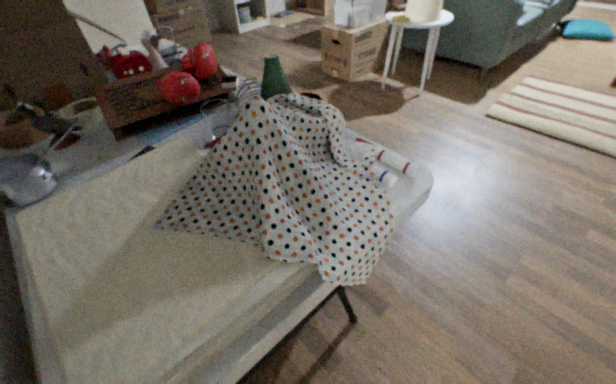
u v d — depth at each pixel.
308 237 0.396
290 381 0.941
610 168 1.564
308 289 0.384
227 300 0.341
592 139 1.680
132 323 0.328
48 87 0.755
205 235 0.411
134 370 0.294
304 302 0.373
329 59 2.511
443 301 1.100
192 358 0.309
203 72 0.713
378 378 0.934
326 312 1.094
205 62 0.704
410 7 1.941
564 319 1.032
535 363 0.941
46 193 0.539
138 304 0.343
